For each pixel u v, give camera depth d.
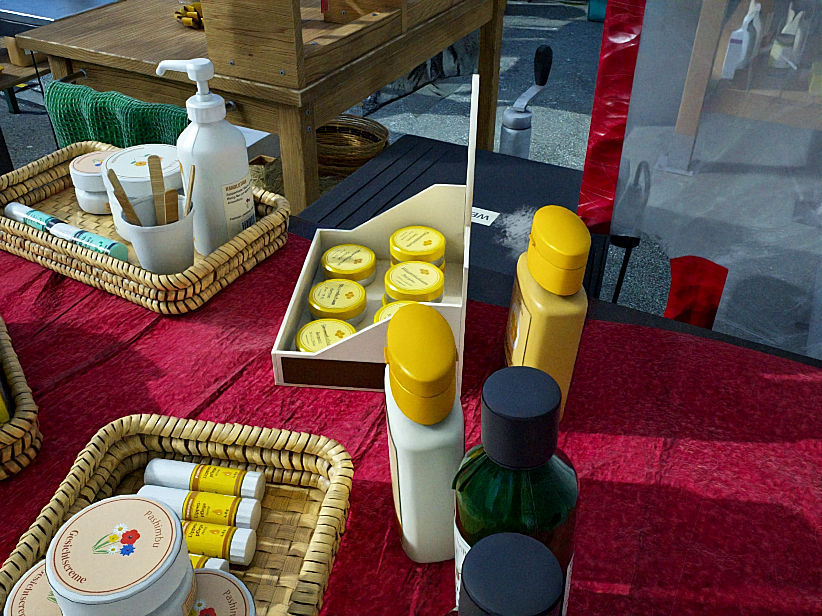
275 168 1.694
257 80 1.068
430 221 0.653
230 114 1.170
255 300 0.634
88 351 0.578
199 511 0.428
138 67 1.151
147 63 1.138
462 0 1.443
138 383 0.549
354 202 0.972
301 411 0.527
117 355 0.574
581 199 0.698
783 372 0.564
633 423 0.520
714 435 0.511
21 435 0.460
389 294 0.581
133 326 0.604
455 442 0.375
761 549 0.437
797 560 0.431
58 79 1.213
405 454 0.377
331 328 0.566
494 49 1.712
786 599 0.411
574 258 0.446
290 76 1.038
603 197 0.681
